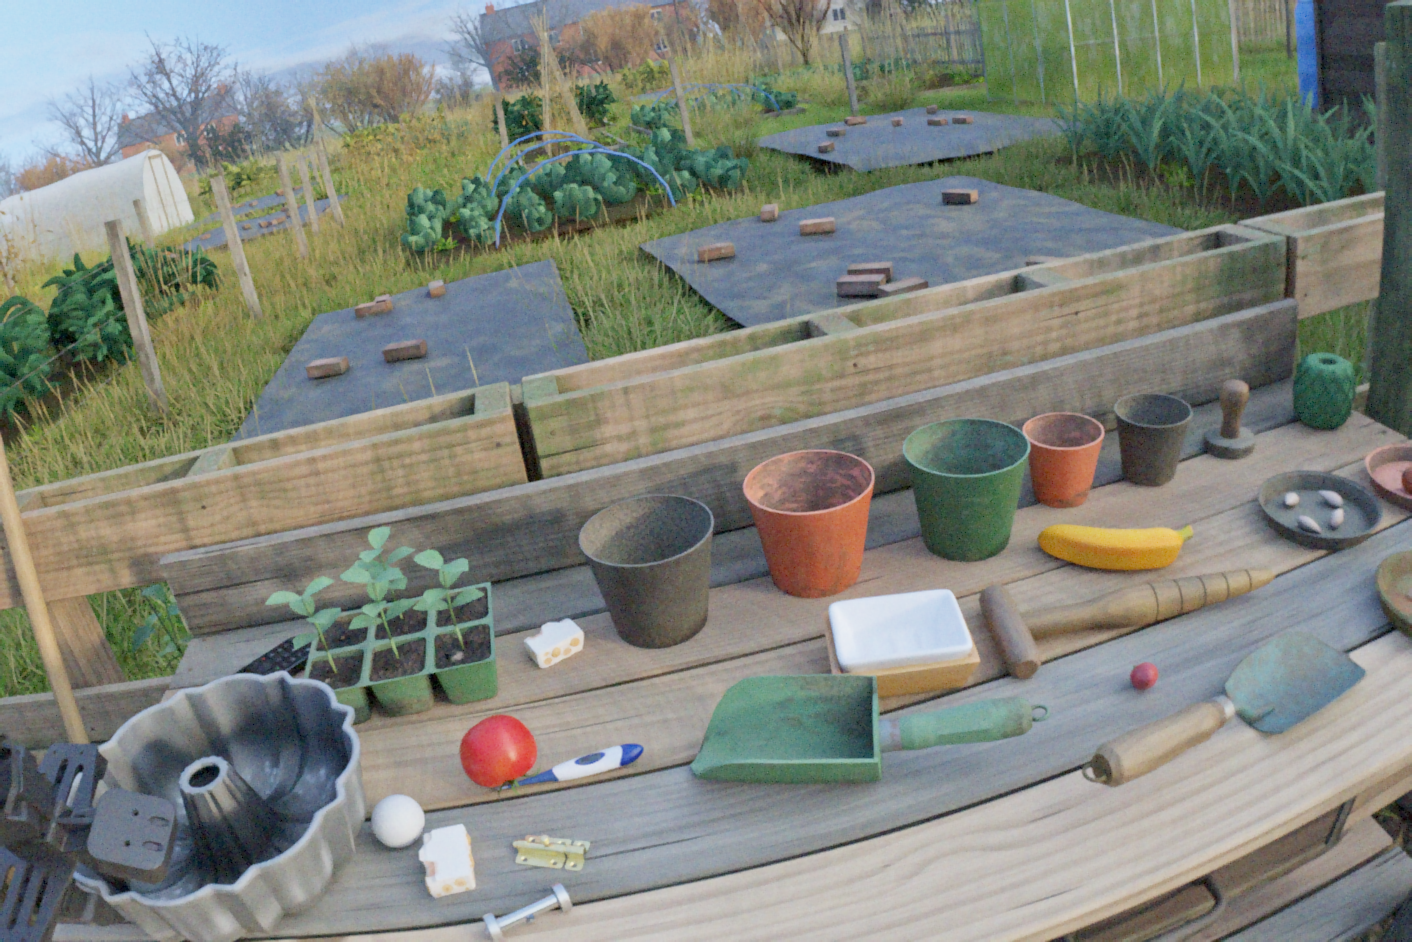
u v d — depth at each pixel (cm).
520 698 80.7
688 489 97.0
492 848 63.7
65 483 116.2
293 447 114.3
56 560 107.7
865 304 109.3
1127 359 92.5
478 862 62.6
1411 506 62.5
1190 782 49.2
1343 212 103.3
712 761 66.5
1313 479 71.8
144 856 44.1
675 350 110.5
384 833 63.8
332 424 113.5
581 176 856.3
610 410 101.4
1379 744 44.0
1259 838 43.4
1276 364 92.8
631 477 96.4
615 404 101.1
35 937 43.0
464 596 80.9
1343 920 69.8
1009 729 54.4
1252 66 998.7
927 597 72.0
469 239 778.3
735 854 57.6
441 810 69.7
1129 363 92.7
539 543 99.0
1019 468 76.5
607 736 73.1
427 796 70.7
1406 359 81.3
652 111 1411.7
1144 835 47.1
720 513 98.1
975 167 624.9
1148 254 106.2
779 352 99.3
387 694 80.3
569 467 103.7
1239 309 97.6
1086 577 73.7
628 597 79.9
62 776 53.8
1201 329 91.2
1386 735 44.3
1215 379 93.4
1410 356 80.8
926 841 53.6
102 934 60.6
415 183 1361.3
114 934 60.5
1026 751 57.7
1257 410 89.5
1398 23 70.2
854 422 94.7
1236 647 58.6
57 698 104.7
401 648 84.7
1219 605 63.7
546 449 102.9
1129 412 87.3
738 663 77.8
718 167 715.8
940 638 69.6
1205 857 43.6
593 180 854.2
